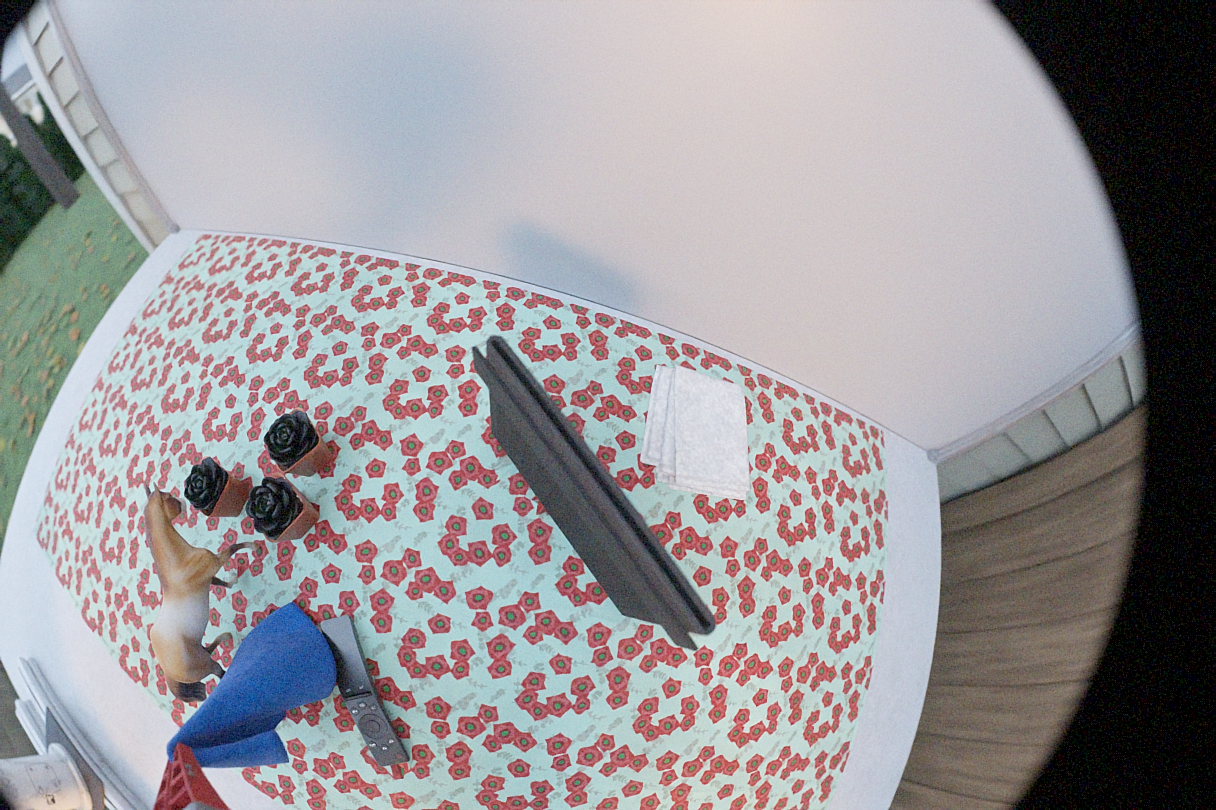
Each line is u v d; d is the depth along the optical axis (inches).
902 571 13.54
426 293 19.58
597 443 16.40
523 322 18.91
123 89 9.31
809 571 13.95
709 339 18.75
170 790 3.07
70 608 10.50
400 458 15.83
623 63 8.40
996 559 14.54
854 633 12.40
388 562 14.04
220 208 20.26
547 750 11.08
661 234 14.34
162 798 2.94
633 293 18.09
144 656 10.64
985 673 10.38
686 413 16.39
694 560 14.36
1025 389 7.94
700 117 9.14
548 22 7.71
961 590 17.84
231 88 10.97
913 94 4.12
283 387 17.04
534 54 8.95
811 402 17.80
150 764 7.91
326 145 14.39
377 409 16.72
